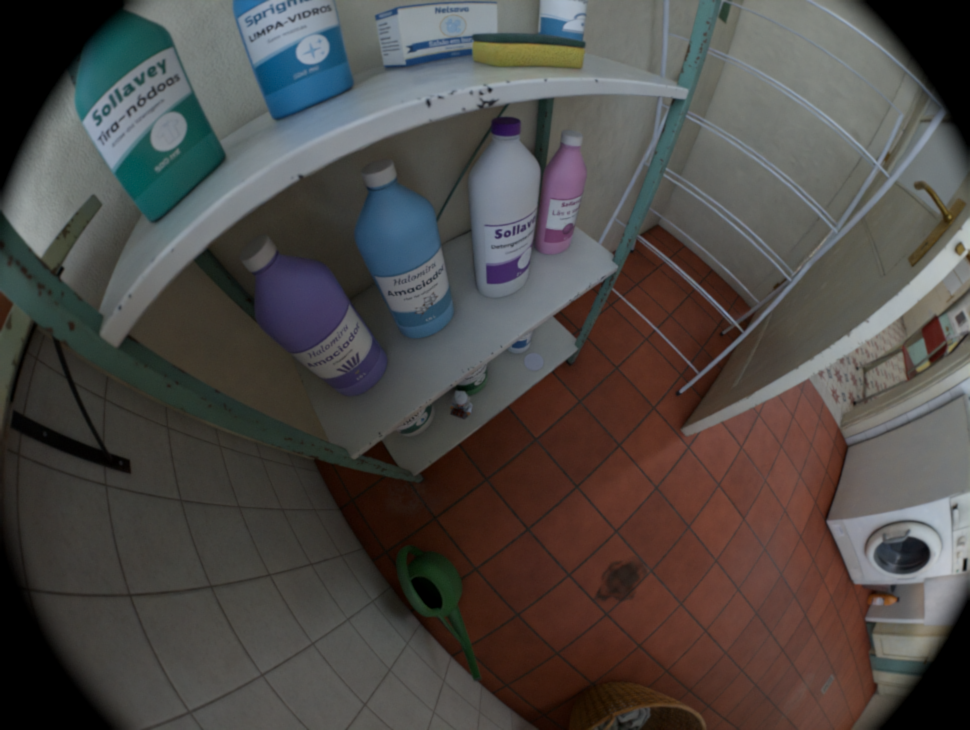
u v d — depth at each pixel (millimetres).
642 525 790
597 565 747
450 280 540
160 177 77
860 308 254
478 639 655
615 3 234
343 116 115
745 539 726
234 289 315
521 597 714
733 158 776
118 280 77
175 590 154
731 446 877
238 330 386
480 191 320
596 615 677
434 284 394
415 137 358
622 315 1106
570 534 792
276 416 606
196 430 396
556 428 928
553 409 954
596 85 163
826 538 644
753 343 833
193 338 319
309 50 100
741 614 598
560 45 151
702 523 773
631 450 892
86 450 111
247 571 312
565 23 191
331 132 104
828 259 519
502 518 817
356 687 288
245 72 127
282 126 129
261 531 420
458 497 843
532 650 635
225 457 449
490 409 822
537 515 819
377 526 800
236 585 267
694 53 161
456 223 570
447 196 498
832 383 966
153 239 86
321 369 347
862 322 236
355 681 300
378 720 242
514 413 950
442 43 182
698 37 137
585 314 1105
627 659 594
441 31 167
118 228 123
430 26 157
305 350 301
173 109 54
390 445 780
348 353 356
